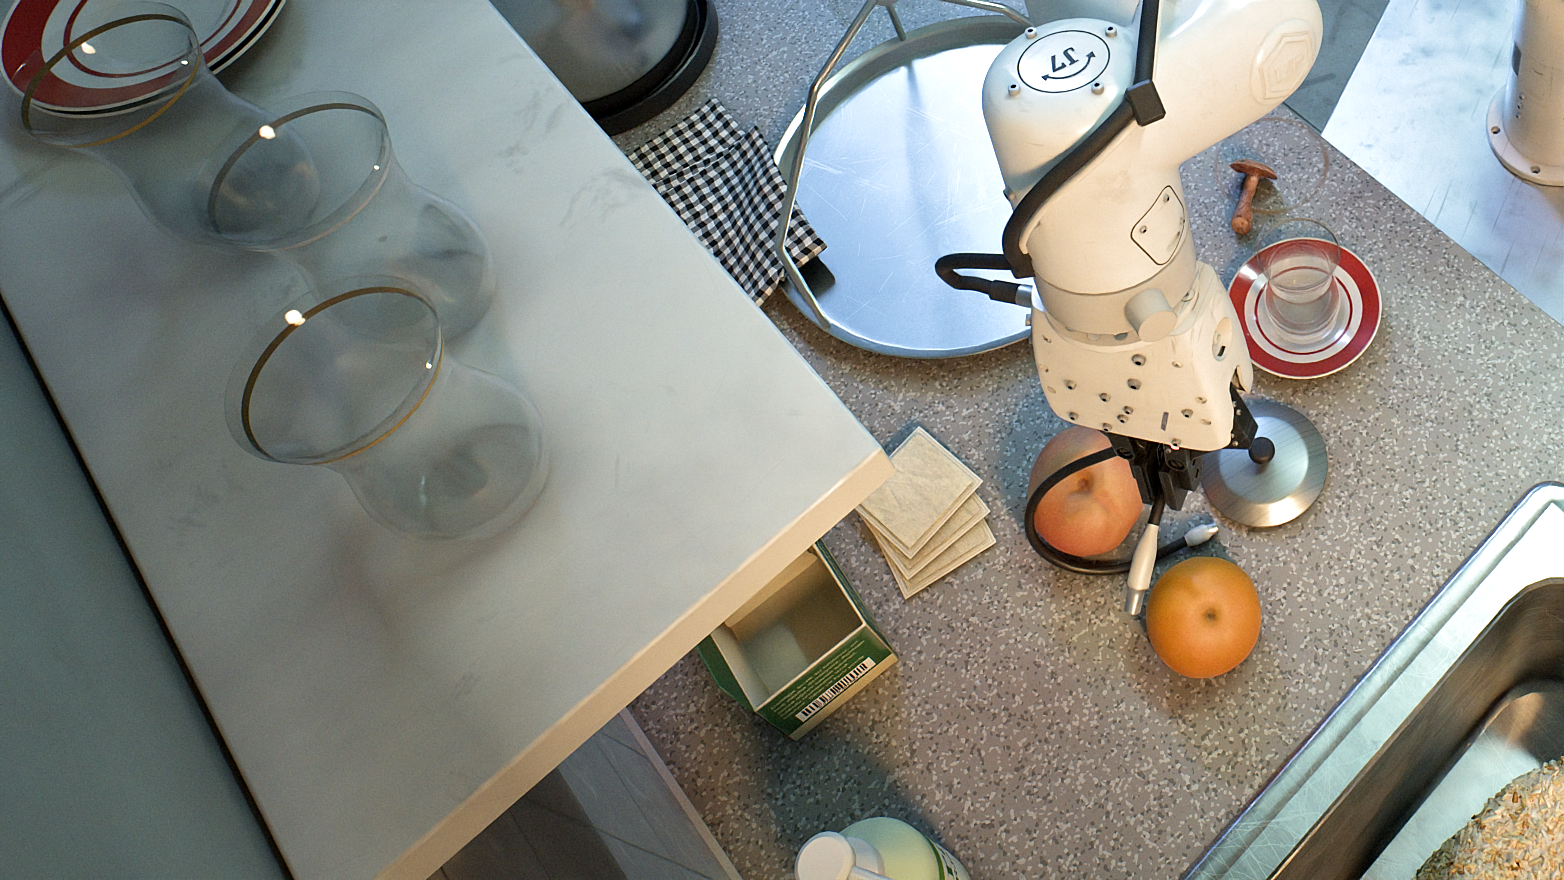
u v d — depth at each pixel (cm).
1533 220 131.2
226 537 49.3
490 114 59.7
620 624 46.9
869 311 108.0
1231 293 106.2
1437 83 140.9
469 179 57.7
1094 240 61.7
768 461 50.0
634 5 114.8
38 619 41.8
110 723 41.1
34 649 40.5
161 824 39.7
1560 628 99.6
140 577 49.5
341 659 46.6
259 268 55.7
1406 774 96.2
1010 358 105.5
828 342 107.0
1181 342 67.5
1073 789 88.0
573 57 113.1
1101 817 87.0
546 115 59.5
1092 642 93.2
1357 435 100.7
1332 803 86.7
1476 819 87.5
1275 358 103.3
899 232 112.0
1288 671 91.5
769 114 119.9
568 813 67.8
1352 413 101.7
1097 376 70.6
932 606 95.0
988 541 97.1
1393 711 89.6
